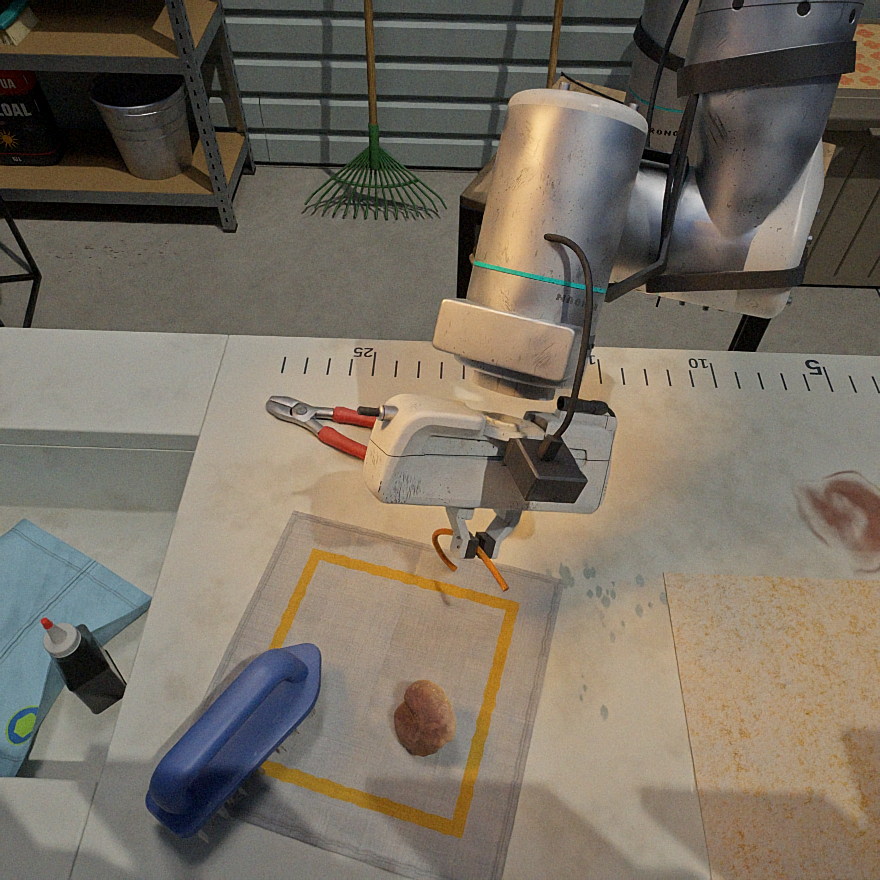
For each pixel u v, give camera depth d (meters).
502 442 0.571
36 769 0.746
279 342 0.885
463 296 1.191
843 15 0.482
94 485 0.885
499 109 2.517
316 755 0.603
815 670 0.646
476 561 0.710
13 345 0.879
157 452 0.829
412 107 2.523
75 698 0.789
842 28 0.487
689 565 0.710
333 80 2.461
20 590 0.861
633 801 0.585
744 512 0.746
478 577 0.699
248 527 0.732
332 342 0.885
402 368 0.861
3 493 0.906
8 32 2.074
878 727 0.618
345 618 0.674
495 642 0.661
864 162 1.999
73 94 2.542
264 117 2.570
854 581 0.698
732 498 0.756
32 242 2.446
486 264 0.530
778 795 0.586
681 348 2.172
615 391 0.841
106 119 2.269
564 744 0.610
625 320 2.241
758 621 0.673
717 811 0.578
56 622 0.836
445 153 2.648
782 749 0.607
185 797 0.529
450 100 2.513
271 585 0.693
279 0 2.276
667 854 0.563
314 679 0.602
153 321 2.227
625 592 0.692
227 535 0.726
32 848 0.562
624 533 0.730
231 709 0.540
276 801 0.582
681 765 0.601
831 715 0.623
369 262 2.395
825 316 2.257
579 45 2.344
